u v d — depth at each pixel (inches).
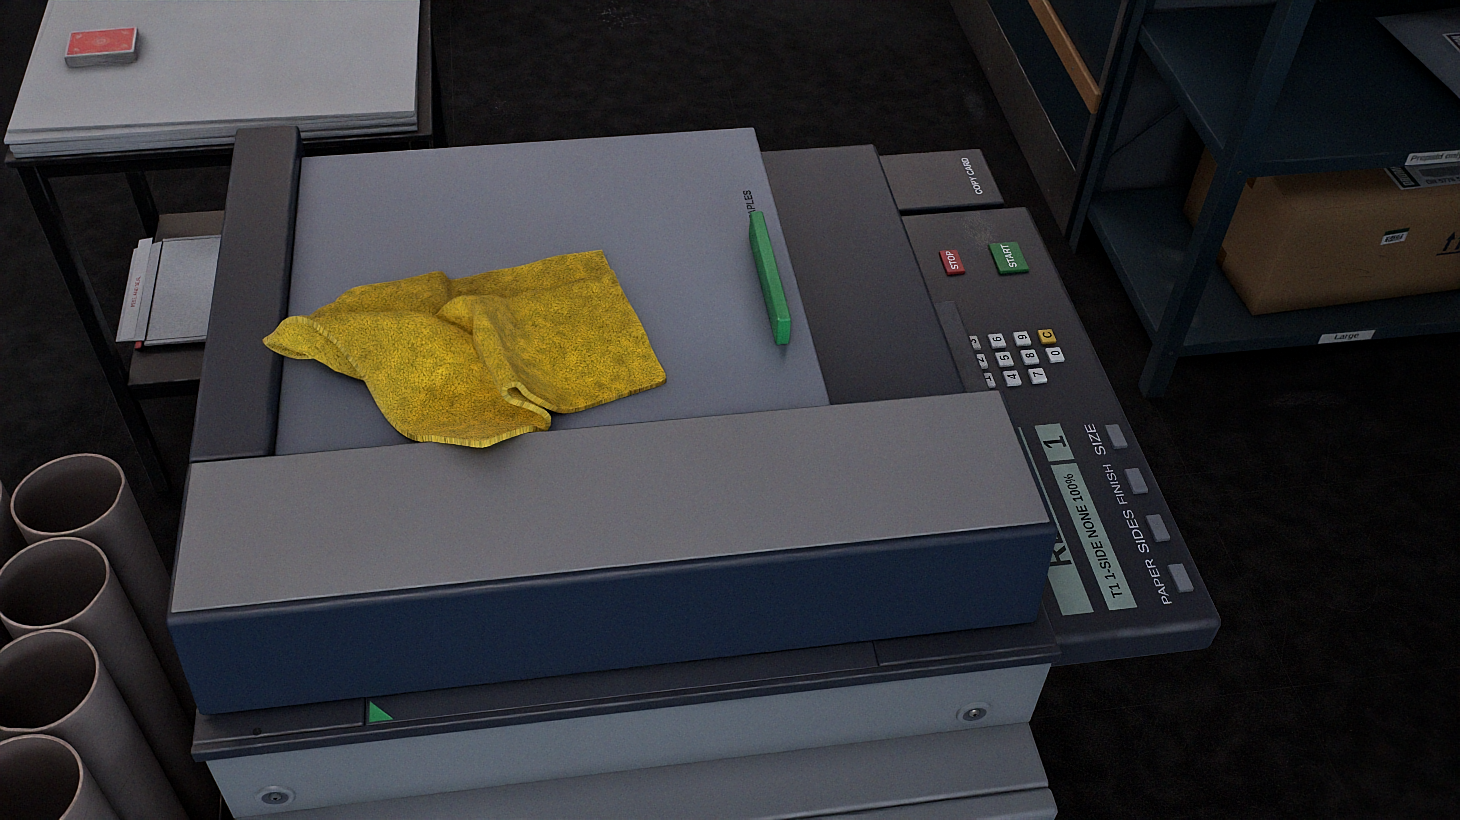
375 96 71.71
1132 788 77.16
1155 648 37.30
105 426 93.29
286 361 37.64
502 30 127.38
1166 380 96.44
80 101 70.73
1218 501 91.43
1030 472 34.83
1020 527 33.72
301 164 43.52
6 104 117.62
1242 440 95.19
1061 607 37.04
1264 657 83.25
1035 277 46.07
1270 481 92.74
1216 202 84.82
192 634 31.58
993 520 33.74
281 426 36.03
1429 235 93.55
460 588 32.07
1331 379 99.45
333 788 35.45
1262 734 79.69
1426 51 89.41
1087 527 38.92
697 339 38.64
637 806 36.35
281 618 31.68
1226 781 77.60
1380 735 79.85
